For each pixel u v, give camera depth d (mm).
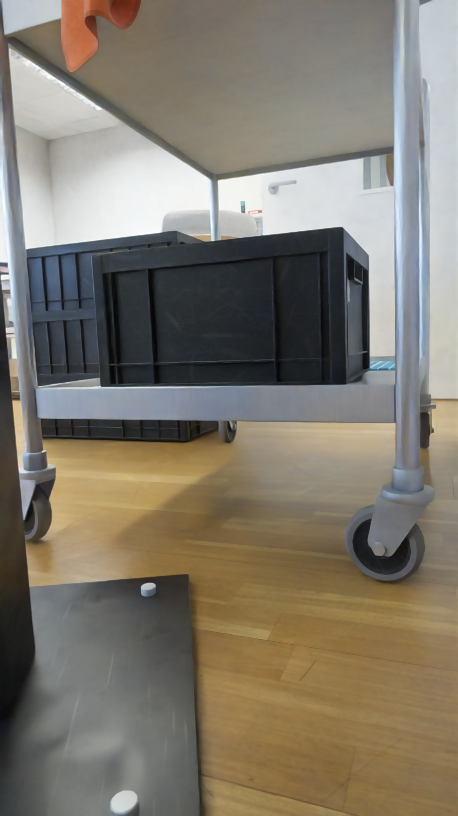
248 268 793
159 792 374
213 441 1717
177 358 852
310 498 1074
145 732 432
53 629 595
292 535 879
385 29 848
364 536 703
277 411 719
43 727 443
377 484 1152
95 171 6219
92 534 924
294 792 384
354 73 988
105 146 6135
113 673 511
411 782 388
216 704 480
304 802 376
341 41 878
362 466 1313
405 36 601
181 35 841
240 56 911
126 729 436
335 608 639
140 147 5988
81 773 393
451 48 2279
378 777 394
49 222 6415
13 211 818
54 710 463
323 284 758
